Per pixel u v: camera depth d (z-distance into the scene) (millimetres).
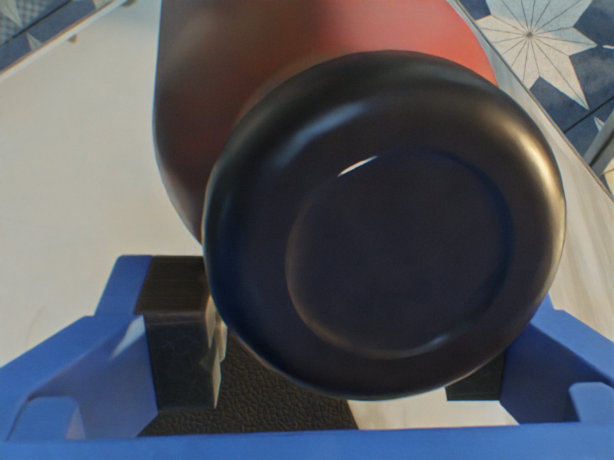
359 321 89
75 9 1224
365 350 90
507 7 1229
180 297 113
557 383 112
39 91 433
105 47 437
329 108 79
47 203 423
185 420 402
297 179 80
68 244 420
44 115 431
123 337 107
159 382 116
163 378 116
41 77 434
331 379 90
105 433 108
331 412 404
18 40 1216
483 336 94
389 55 84
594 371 105
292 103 79
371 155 81
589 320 415
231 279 83
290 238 82
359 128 79
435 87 81
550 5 1230
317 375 90
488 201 87
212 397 119
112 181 425
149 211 423
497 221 89
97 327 106
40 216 422
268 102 82
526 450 81
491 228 89
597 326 415
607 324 415
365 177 82
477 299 92
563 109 1204
